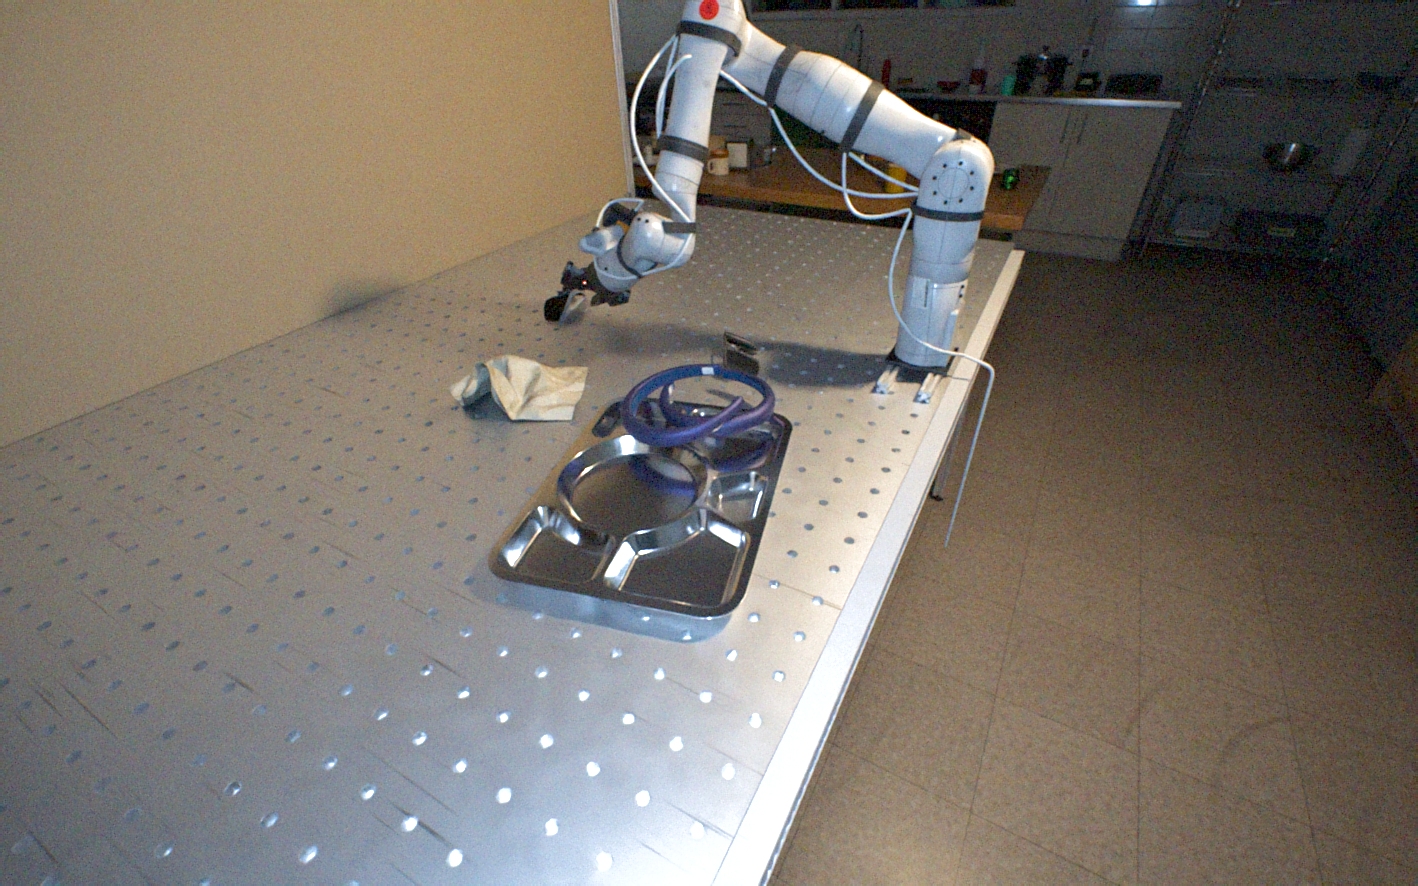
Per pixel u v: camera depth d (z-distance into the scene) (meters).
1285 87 3.525
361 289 1.348
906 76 4.442
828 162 2.972
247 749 0.534
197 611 0.660
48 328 0.935
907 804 1.299
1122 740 1.400
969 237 0.885
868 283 1.391
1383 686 1.495
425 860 0.460
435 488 0.822
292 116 1.144
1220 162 3.852
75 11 0.873
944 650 1.605
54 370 0.953
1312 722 1.425
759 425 0.875
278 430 0.947
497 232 1.632
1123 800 1.296
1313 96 3.192
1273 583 1.763
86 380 0.989
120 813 0.493
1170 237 4.174
